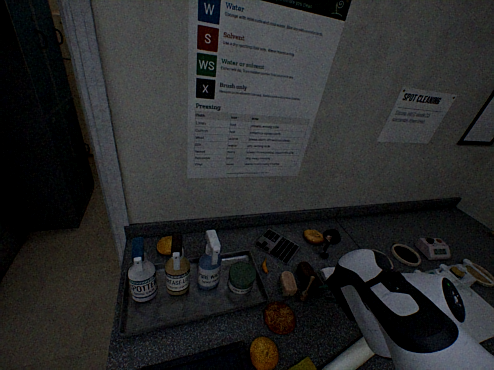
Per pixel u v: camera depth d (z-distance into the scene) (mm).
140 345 574
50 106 1550
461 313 380
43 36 1425
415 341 224
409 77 824
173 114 658
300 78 706
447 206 1408
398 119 918
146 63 572
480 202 1341
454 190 1365
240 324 654
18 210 1733
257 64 647
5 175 1576
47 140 1533
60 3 472
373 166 1034
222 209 913
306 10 608
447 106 957
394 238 1082
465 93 950
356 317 405
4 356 1206
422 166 1141
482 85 953
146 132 664
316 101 766
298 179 943
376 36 705
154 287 650
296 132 811
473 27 787
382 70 777
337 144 900
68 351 1265
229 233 939
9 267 1593
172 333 608
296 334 656
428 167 1160
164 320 627
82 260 1722
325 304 747
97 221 2054
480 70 904
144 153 696
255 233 962
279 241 930
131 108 618
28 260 1656
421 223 1222
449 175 1258
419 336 225
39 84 1426
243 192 896
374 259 388
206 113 681
